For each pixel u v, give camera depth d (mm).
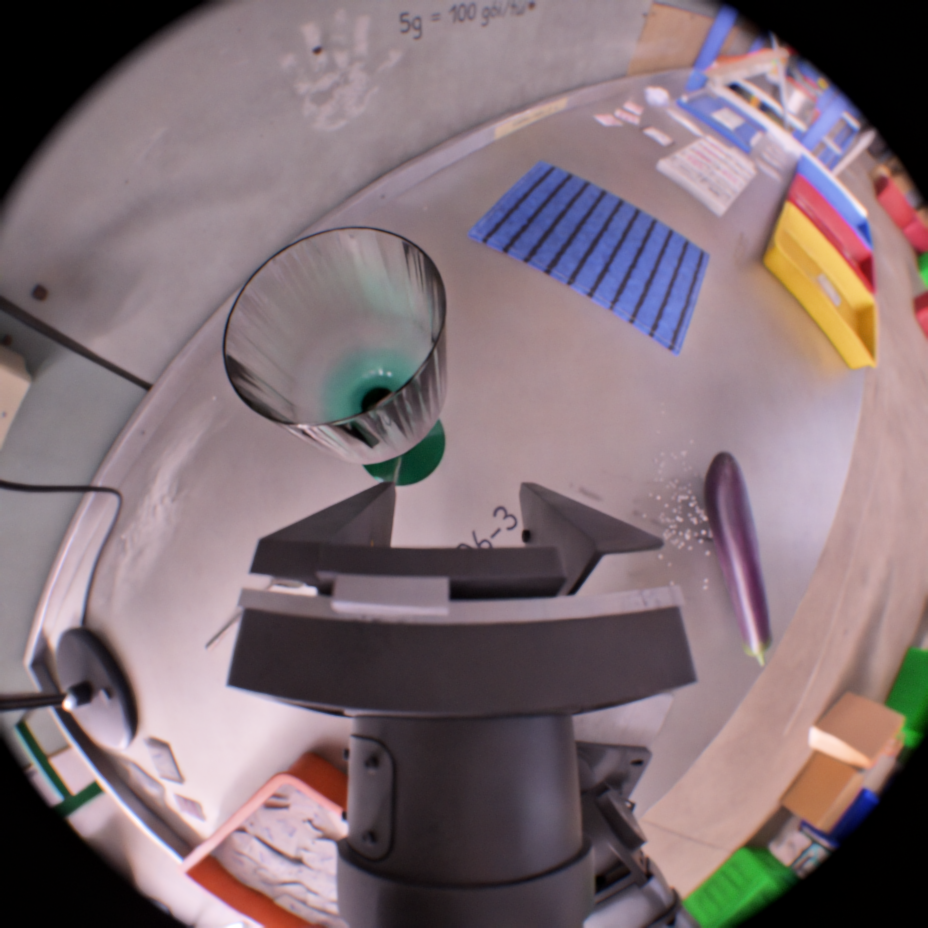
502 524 297
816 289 311
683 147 409
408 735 57
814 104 349
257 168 208
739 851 818
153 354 256
